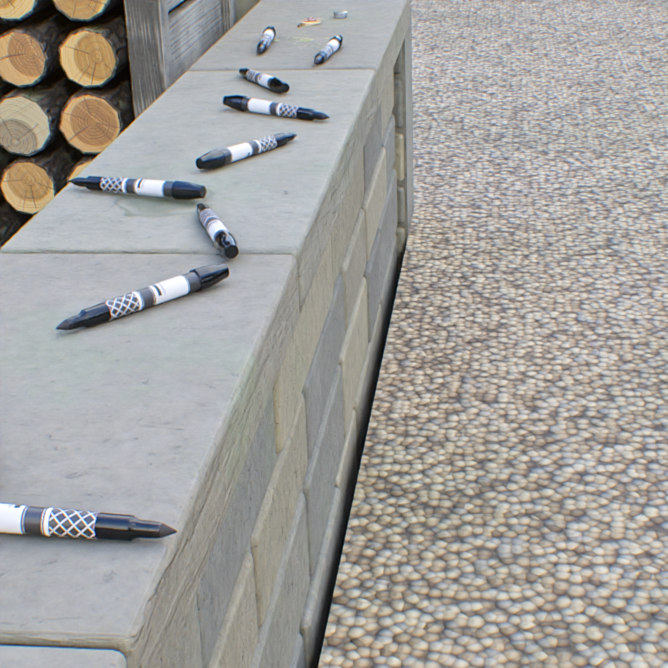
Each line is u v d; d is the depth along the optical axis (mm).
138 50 1910
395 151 2522
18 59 2003
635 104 3538
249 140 1450
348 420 1761
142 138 1474
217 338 942
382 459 1761
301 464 1353
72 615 634
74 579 663
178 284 1007
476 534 1581
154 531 687
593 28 4576
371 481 1708
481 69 4017
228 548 990
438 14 4945
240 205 1231
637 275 2359
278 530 1216
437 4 5157
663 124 3334
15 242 1154
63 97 2103
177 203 1244
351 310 1779
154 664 657
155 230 1172
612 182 2888
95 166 1374
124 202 1253
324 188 1281
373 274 2053
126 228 1180
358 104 1593
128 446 794
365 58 1841
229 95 1658
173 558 693
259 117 1546
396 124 2506
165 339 943
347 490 1768
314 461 1455
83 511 696
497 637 1392
